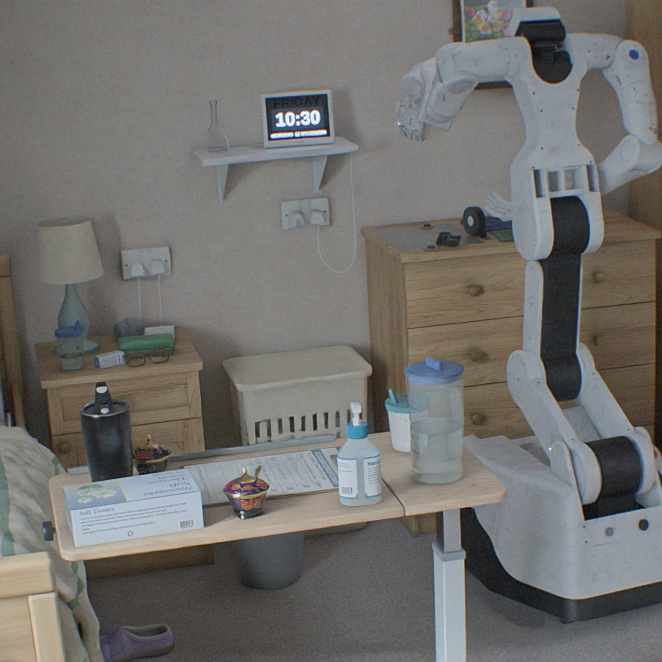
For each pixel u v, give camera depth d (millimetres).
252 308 4591
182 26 4290
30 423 4549
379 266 4447
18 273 4405
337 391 4365
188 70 4332
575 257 3864
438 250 4188
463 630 2900
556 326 3931
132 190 4404
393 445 2888
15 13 4176
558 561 3733
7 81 4230
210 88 4362
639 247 4304
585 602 3716
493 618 3900
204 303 4554
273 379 4336
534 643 3748
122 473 2700
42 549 2918
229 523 2586
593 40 3759
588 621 3842
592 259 4283
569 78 3743
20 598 2445
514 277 4249
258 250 4540
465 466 2778
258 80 4385
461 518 4139
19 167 4312
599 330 4355
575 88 3753
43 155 4317
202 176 4436
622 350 4390
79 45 4243
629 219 4472
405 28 4429
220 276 4540
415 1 4410
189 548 4330
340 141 4400
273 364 4482
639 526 3753
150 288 4505
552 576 3749
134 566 4311
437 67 3759
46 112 4281
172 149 4393
